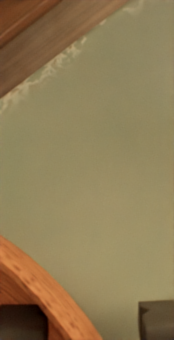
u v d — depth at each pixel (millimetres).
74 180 178
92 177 177
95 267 176
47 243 179
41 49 990
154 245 173
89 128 177
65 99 178
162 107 172
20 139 181
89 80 177
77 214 177
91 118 177
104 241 176
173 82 172
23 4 884
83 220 177
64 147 178
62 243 178
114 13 176
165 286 172
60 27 984
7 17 889
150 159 173
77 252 177
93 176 177
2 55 1004
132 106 174
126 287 174
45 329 134
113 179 175
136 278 174
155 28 173
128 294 174
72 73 178
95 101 177
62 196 178
